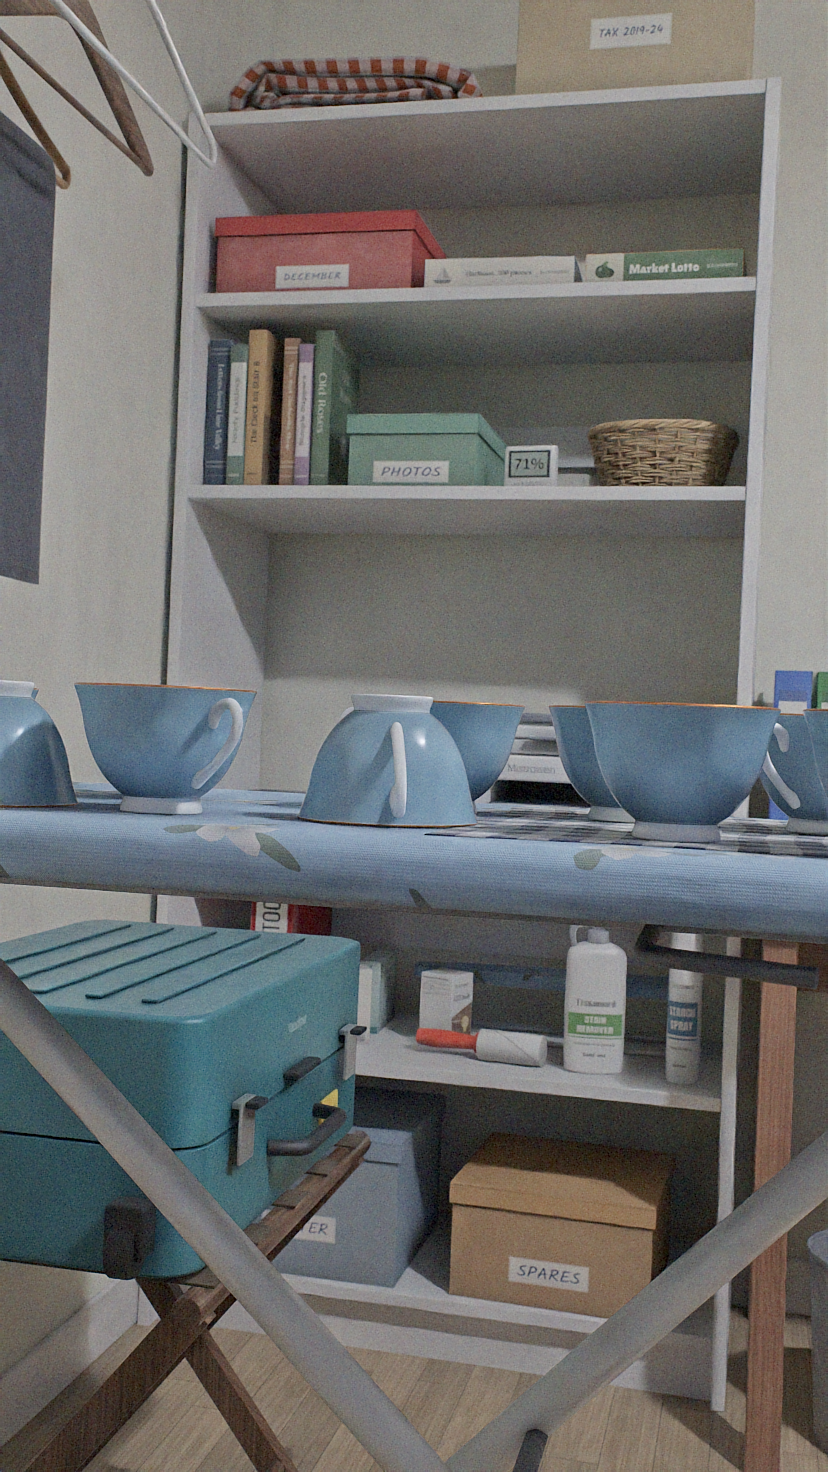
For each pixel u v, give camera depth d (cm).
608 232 257.2
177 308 233.5
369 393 267.0
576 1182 224.4
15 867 74.4
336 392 234.4
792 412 249.6
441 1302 220.2
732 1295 249.3
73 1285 212.2
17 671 188.5
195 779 79.3
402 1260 228.7
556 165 240.5
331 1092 162.6
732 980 210.3
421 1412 205.8
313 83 232.0
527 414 260.2
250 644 261.9
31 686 84.3
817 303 248.8
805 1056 248.0
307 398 231.9
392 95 227.5
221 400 235.8
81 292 201.6
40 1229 127.2
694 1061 218.6
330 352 231.7
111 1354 220.2
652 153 234.1
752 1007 250.1
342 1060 166.9
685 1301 88.6
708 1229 251.5
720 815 74.6
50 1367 203.8
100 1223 125.9
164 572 232.5
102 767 80.1
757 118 219.7
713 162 236.8
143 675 226.3
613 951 222.2
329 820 77.9
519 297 219.0
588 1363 90.0
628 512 226.9
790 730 84.1
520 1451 88.1
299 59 231.5
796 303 249.6
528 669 259.7
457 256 263.4
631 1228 214.9
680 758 72.4
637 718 72.9
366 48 267.8
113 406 212.5
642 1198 218.2
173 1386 210.6
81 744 206.9
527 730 223.9
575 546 257.9
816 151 249.2
